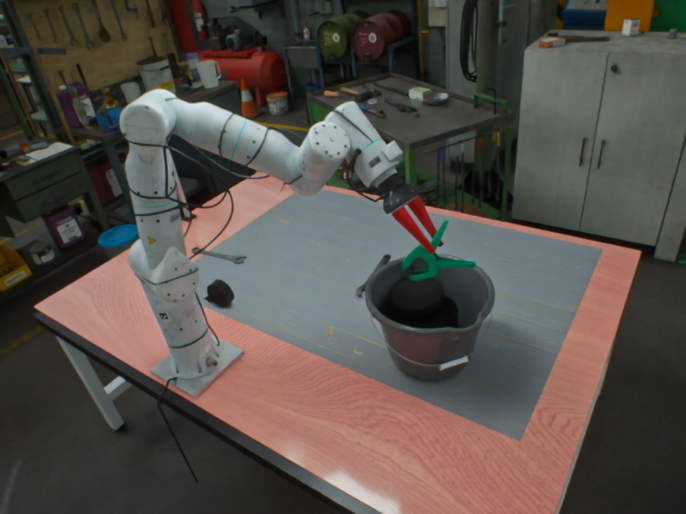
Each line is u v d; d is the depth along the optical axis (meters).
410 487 1.129
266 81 6.171
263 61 6.080
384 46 4.946
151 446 2.206
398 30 5.086
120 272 2.026
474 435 1.224
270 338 1.600
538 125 2.919
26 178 2.927
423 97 2.761
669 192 2.712
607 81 2.595
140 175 1.106
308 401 1.369
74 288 1.963
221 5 6.577
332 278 1.836
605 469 1.892
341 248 1.999
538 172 3.073
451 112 2.588
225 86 3.940
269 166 1.182
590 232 3.091
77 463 2.166
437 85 5.520
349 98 2.987
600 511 1.762
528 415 1.254
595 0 4.243
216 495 1.977
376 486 1.140
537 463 1.143
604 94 2.636
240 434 1.304
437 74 5.452
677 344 2.373
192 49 4.132
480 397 1.318
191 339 1.414
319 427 1.293
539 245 1.872
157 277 1.206
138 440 2.240
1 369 2.733
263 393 1.410
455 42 3.634
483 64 3.085
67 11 3.354
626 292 1.601
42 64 3.047
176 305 1.343
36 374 2.672
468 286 1.432
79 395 2.510
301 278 1.856
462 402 1.310
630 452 1.938
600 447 1.972
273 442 1.269
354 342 1.543
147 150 1.071
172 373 1.494
